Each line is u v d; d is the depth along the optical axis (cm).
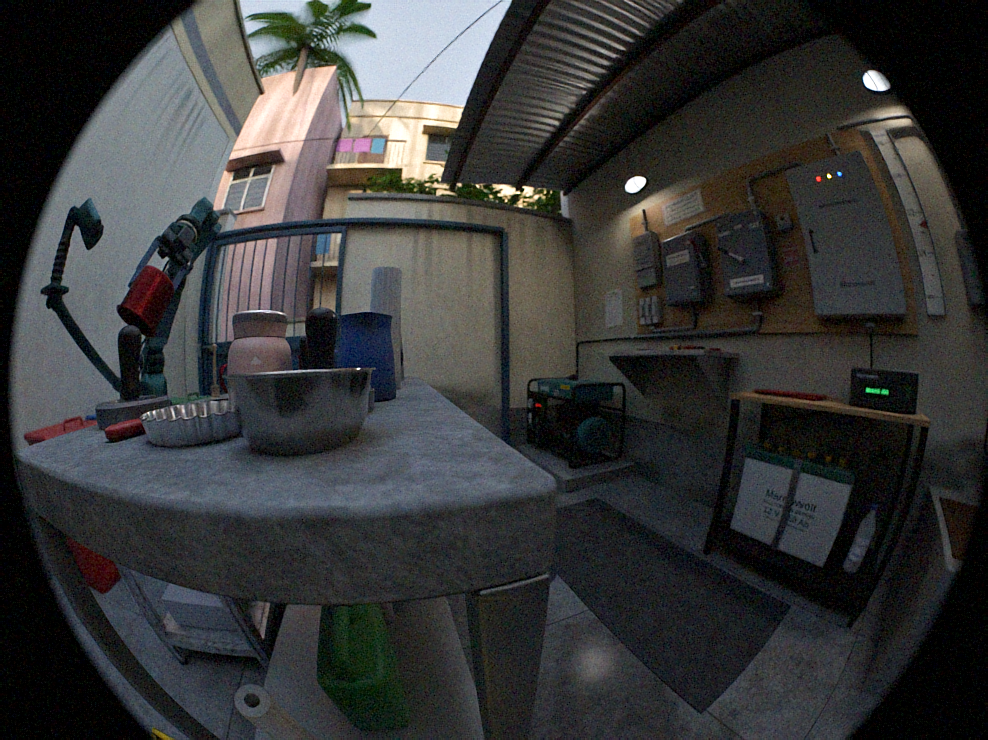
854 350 61.5
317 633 48.5
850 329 61.3
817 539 56.2
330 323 27.5
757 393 92.9
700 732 24.4
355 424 17.1
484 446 17.7
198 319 152.2
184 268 28.3
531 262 255.8
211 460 11.4
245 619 38.1
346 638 30.1
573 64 93.1
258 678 34.9
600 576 98.6
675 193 144.7
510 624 11.8
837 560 48.7
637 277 181.9
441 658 48.8
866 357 55.7
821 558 52.0
